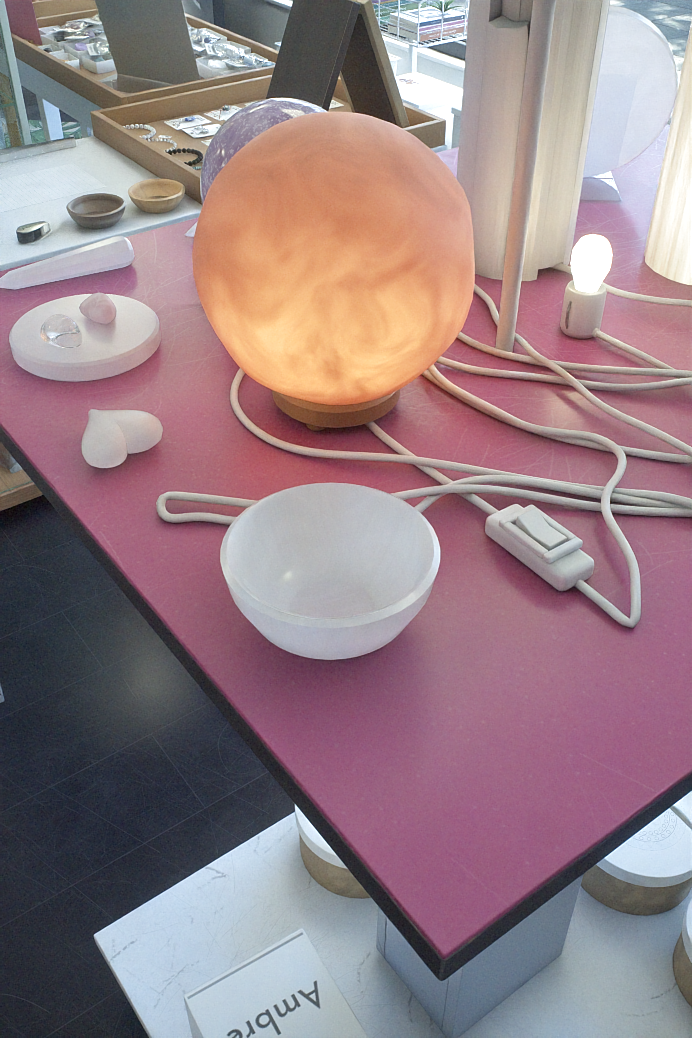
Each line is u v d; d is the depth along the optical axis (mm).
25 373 663
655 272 781
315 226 496
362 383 545
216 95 1844
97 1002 1380
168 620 487
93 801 1629
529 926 1168
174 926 1338
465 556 524
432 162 532
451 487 548
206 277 537
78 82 1915
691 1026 1240
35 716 1763
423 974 1210
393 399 612
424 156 528
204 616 490
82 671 1844
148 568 516
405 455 577
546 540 505
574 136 711
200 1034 1083
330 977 1118
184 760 1692
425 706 447
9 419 621
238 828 1591
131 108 1760
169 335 702
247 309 523
